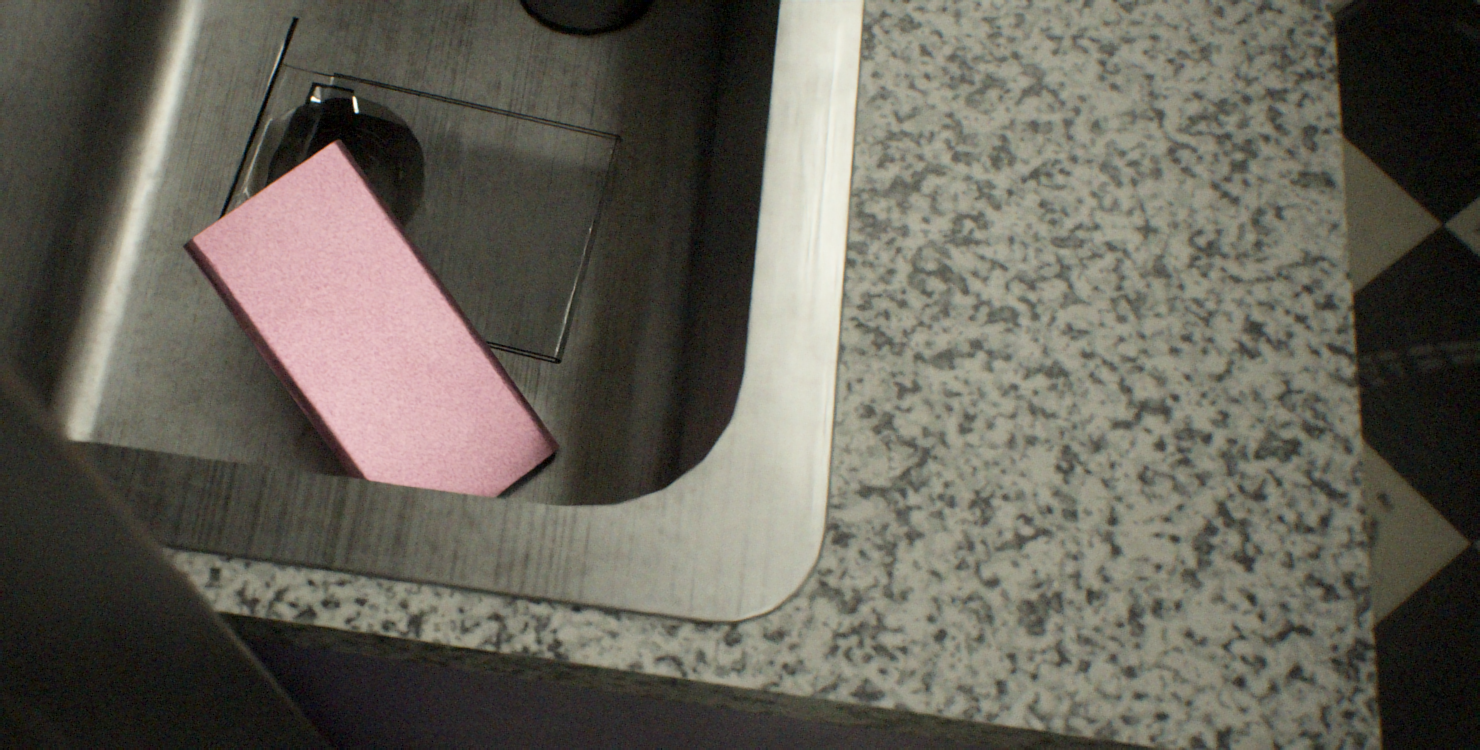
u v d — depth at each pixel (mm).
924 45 441
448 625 381
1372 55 1505
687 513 387
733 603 378
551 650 378
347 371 560
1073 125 429
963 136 429
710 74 628
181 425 594
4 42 528
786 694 374
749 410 397
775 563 381
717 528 385
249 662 257
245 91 651
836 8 443
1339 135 426
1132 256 414
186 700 217
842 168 423
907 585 381
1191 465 391
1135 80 434
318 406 557
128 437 592
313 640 402
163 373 602
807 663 375
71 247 603
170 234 625
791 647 376
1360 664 371
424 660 405
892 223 419
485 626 381
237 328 609
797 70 435
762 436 394
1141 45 439
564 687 410
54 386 591
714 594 379
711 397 475
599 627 380
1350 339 403
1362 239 1430
